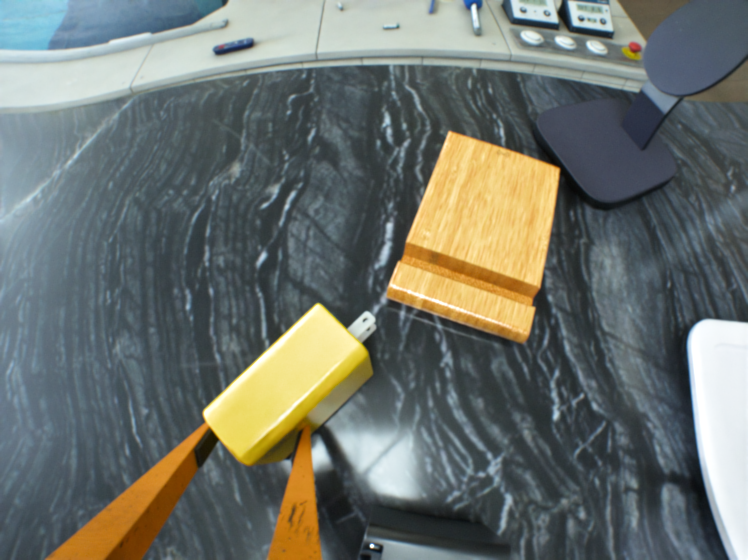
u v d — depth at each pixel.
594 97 0.301
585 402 0.202
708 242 0.240
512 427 0.199
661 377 0.203
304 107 0.294
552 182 0.240
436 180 0.241
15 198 0.277
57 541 0.173
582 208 0.252
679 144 0.281
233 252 0.245
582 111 0.277
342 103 0.295
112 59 0.957
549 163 0.268
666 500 0.174
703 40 0.181
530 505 0.180
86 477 0.186
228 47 0.887
